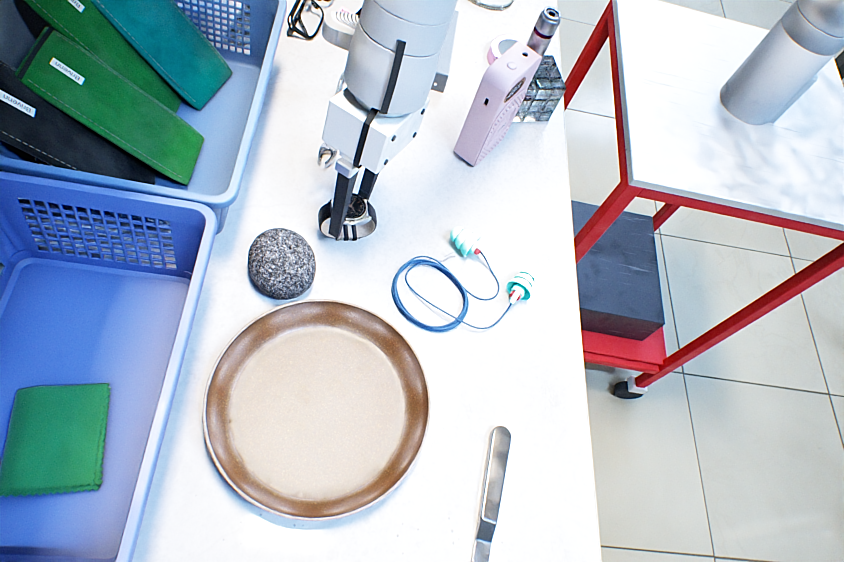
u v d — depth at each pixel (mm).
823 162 986
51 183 525
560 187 801
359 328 632
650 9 1078
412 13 455
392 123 530
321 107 773
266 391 585
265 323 601
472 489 592
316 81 792
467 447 609
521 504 596
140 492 432
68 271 601
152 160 640
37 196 533
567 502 607
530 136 833
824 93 1075
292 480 553
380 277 678
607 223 973
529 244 746
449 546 563
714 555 1493
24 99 558
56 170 541
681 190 892
